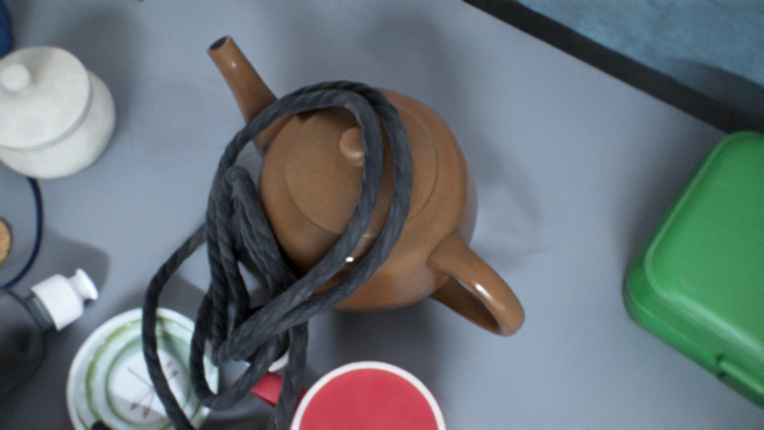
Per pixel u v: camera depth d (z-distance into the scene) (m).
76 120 0.496
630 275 0.459
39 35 0.605
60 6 0.615
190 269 0.523
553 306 0.503
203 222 0.536
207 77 0.583
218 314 0.484
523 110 0.561
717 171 0.457
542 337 0.495
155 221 0.538
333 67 0.582
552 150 0.548
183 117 0.570
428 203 0.413
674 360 0.486
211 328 0.506
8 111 0.491
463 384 0.485
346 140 0.389
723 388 0.478
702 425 0.470
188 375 0.485
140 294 0.517
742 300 0.424
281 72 0.582
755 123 0.611
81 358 0.478
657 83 0.641
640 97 0.562
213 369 0.471
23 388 0.495
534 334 0.496
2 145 0.493
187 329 0.486
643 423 0.472
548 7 0.642
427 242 0.413
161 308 0.489
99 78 0.539
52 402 0.491
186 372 0.486
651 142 0.547
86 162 0.522
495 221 0.528
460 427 0.475
